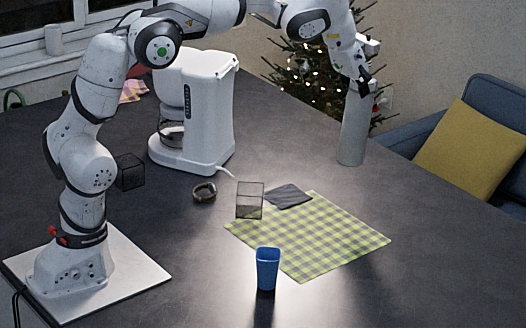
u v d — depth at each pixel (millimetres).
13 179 2764
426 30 4189
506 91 3590
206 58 2770
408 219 2648
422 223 2633
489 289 2372
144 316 2229
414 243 2543
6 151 2912
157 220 2598
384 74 4484
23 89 3711
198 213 2637
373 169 2894
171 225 2578
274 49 4525
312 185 2796
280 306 2281
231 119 2877
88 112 2119
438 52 4170
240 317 2238
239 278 2375
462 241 2560
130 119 3135
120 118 3138
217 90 2711
